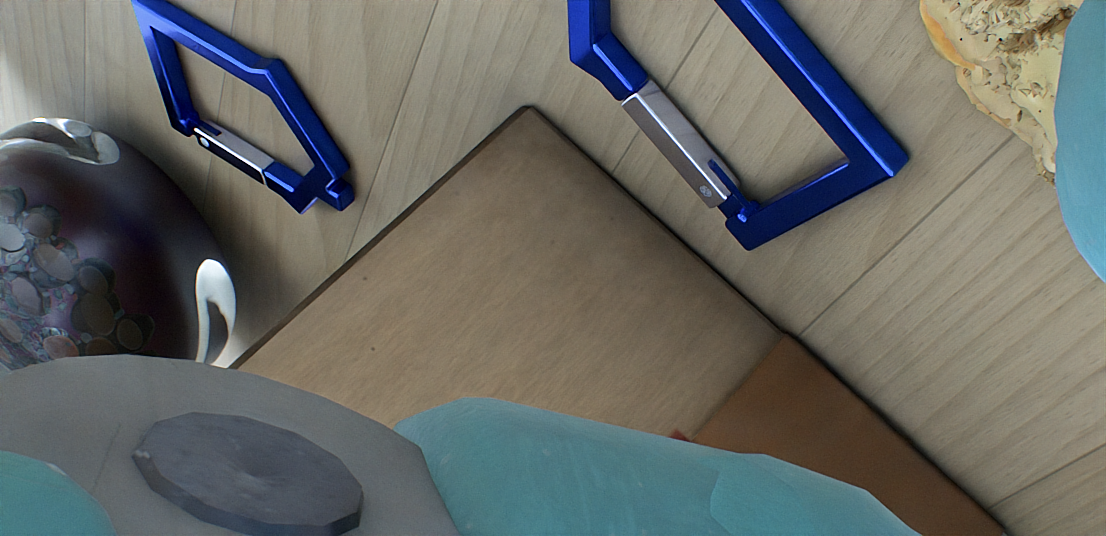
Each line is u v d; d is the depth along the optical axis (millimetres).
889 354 253
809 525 63
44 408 55
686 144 245
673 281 264
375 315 246
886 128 220
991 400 243
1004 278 224
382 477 59
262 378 64
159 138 389
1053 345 226
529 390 248
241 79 328
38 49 403
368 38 294
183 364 63
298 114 323
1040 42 171
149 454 53
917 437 262
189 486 52
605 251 263
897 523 68
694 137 246
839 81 217
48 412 55
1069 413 234
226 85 346
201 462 54
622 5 240
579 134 269
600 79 246
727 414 255
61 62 398
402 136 310
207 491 52
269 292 408
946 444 258
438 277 252
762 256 258
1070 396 231
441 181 260
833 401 261
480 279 254
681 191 261
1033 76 173
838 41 215
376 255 251
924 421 258
